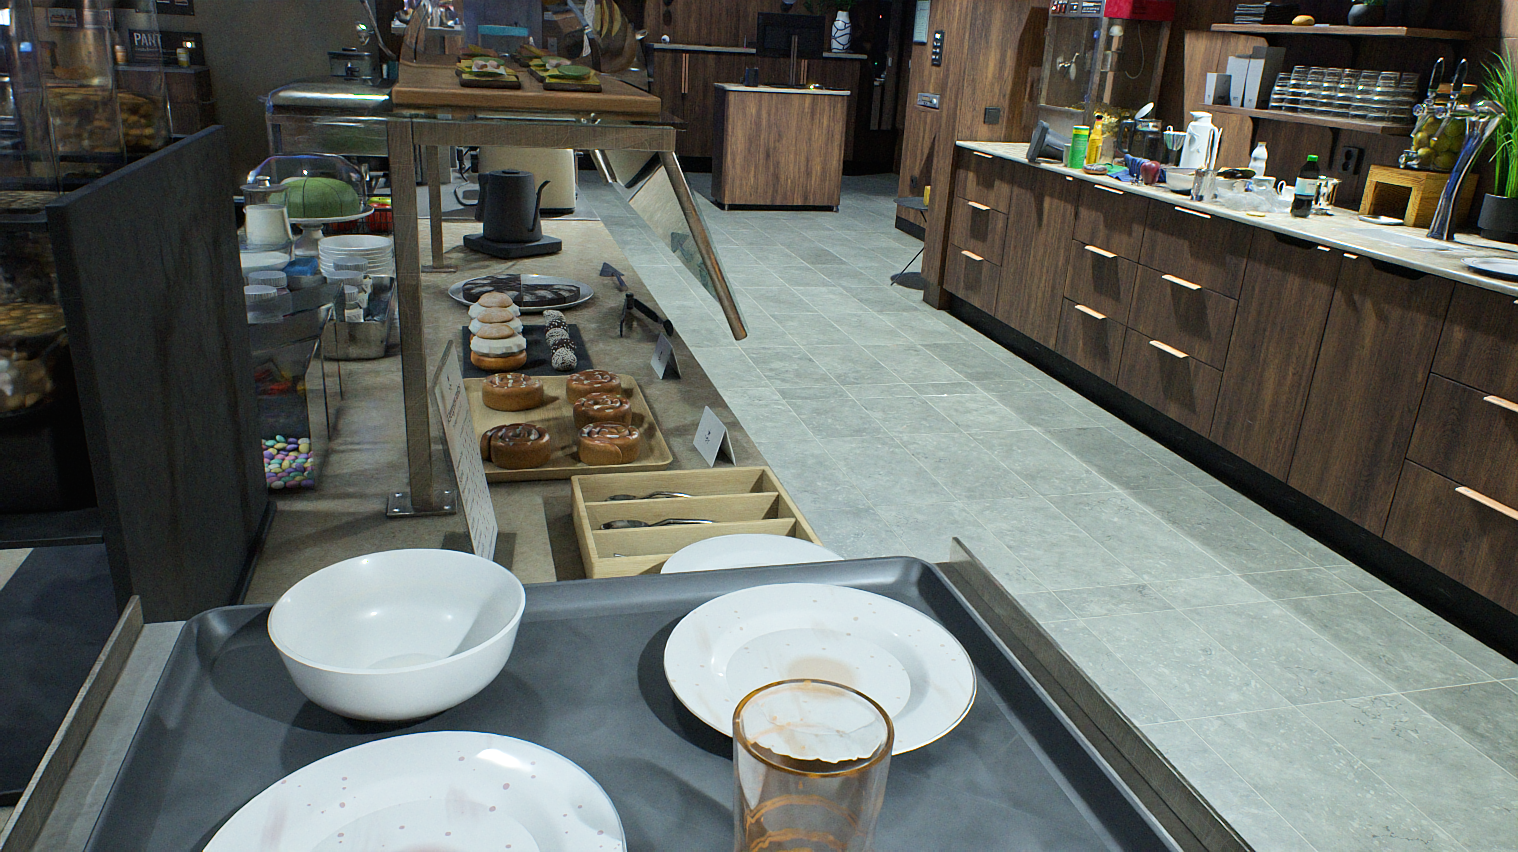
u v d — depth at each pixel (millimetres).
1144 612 2908
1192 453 4032
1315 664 2705
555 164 2989
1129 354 4291
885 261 7212
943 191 5818
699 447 1411
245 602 998
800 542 1009
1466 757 2374
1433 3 3632
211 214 965
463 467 1011
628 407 1453
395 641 626
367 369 1655
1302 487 3422
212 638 630
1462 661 2757
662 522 1133
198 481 880
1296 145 4371
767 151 8706
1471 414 2832
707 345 5096
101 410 659
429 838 487
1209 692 2560
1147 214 4141
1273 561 3244
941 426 4211
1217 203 3875
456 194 3233
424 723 574
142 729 529
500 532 1161
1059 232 4759
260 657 624
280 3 6936
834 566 735
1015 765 568
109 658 594
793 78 8662
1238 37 4670
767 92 8538
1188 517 3516
